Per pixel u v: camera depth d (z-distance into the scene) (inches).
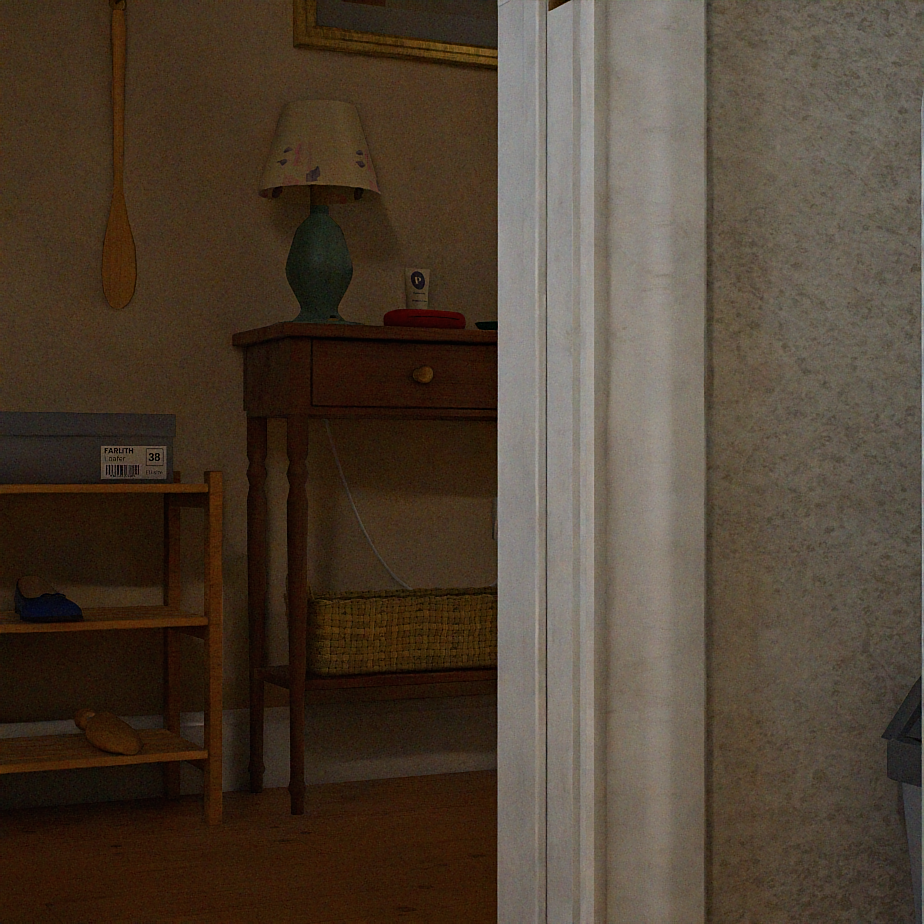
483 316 126.92
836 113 61.03
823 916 60.69
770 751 59.73
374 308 123.19
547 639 57.92
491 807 112.08
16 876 92.92
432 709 124.45
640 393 56.93
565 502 56.79
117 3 114.86
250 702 117.17
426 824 106.67
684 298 57.16
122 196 114.64
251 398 116.34
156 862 96.27
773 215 59.85
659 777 56.91
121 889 90.05
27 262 112.65
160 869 94.58
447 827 105.78
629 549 56.76
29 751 105.77
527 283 58.35
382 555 123.40
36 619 101.88
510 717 60.40
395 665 113.78
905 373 62.32
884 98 61.95
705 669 57.62
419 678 113.43
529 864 58.14
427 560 124.92
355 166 113.04
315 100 113.29
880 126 61.87
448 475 125.66
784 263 60.05
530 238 58.16
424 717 124.05
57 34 113.54
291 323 108.44
